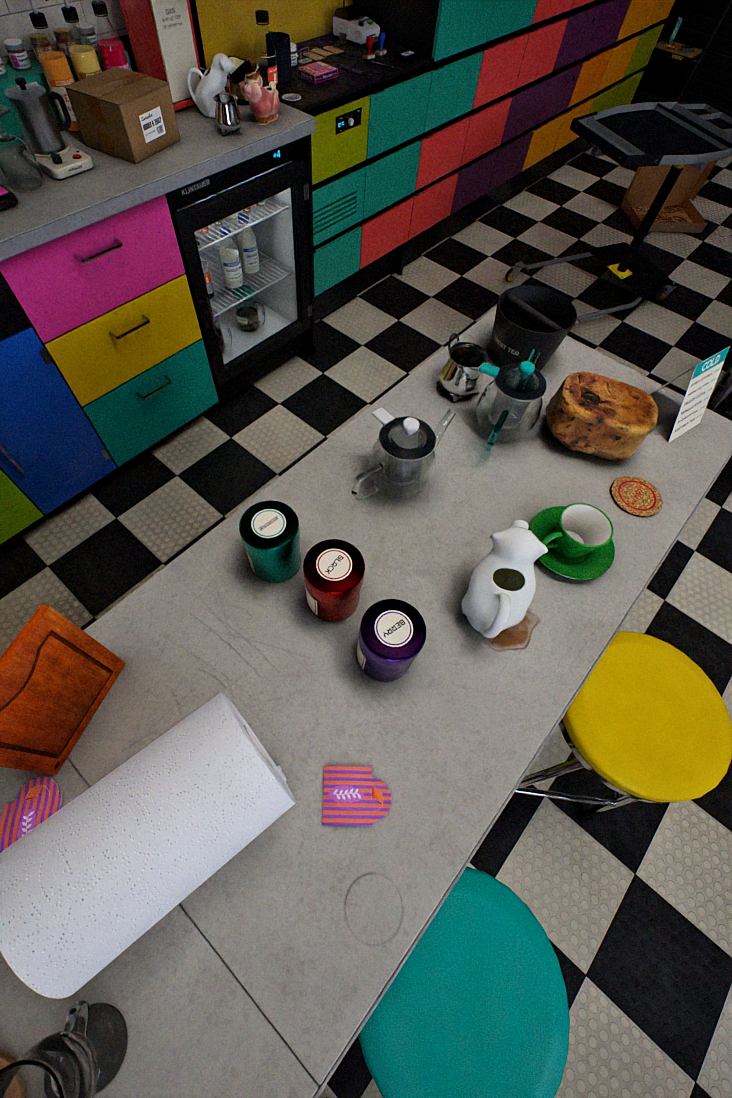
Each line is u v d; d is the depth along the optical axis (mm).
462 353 906
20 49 1321
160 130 1359
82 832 373
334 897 527
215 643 665
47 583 1696
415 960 705
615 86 3242
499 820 1382
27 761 515
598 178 3421
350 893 530
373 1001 486
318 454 843
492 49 2145
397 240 2476
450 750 608
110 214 1271
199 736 410
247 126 1496
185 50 1438
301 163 1648
